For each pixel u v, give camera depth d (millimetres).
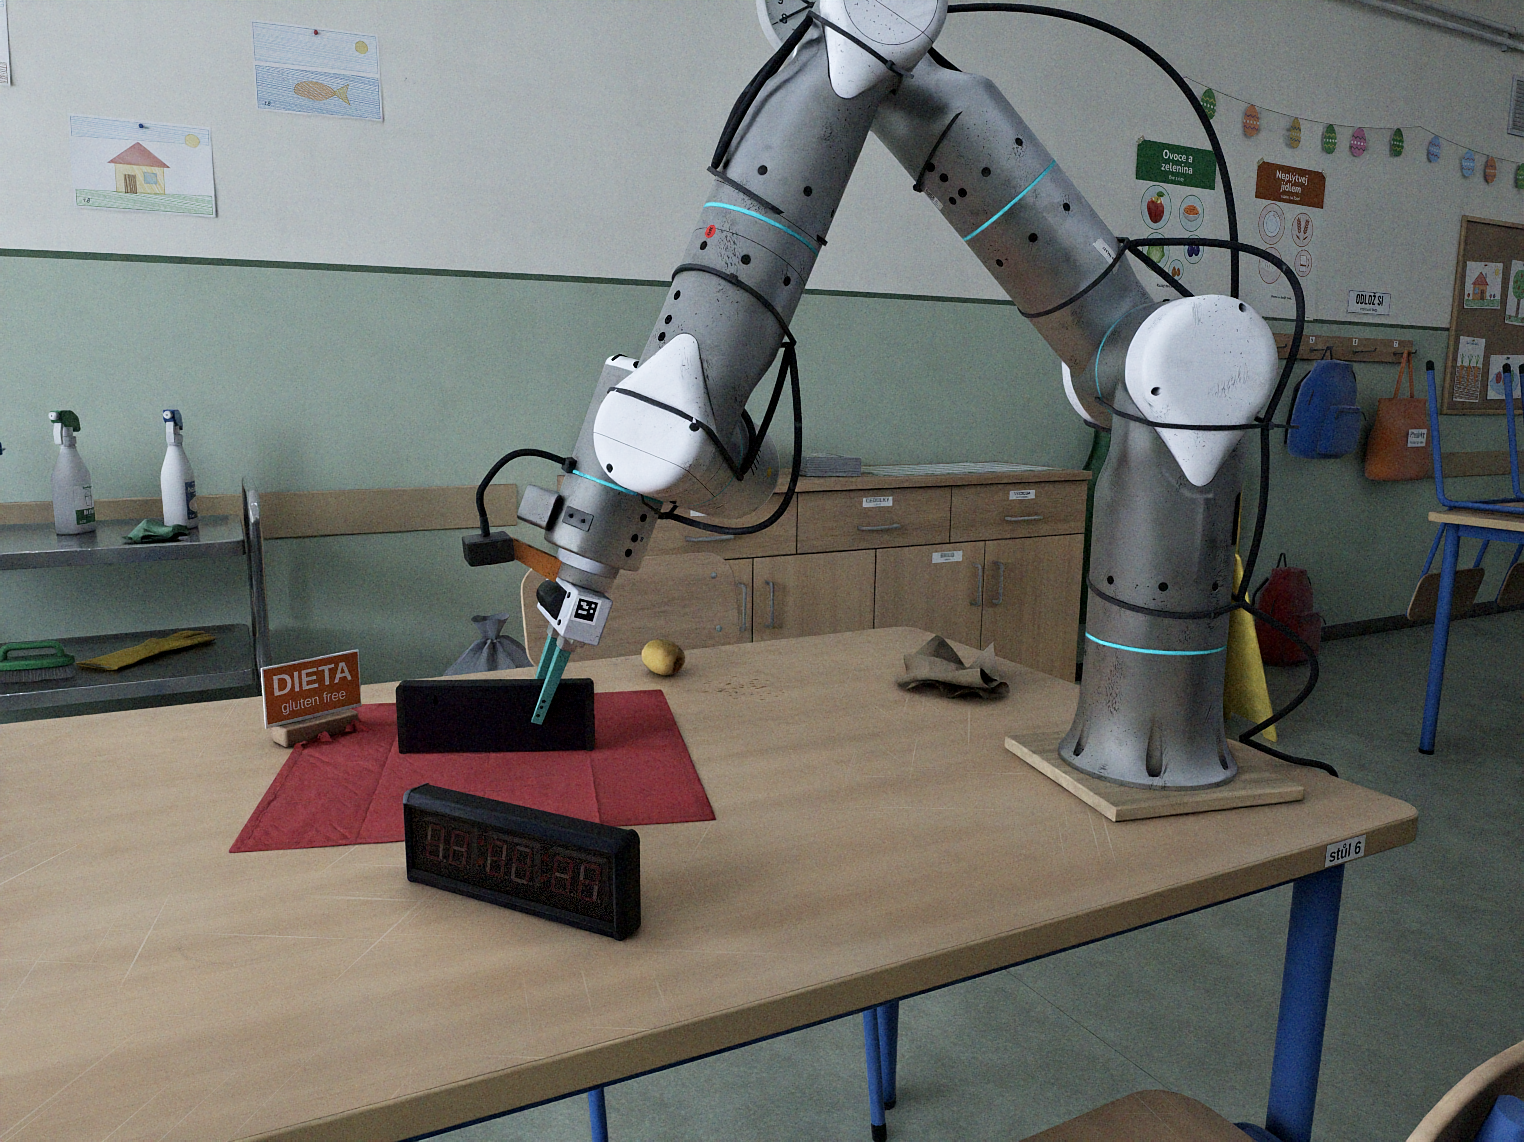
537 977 649
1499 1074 437
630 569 1012
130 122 2436
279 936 692
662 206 3050
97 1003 613
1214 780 930
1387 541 4871
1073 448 3904
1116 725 948
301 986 635
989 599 3249
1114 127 3757
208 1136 506
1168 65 940
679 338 847
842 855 822
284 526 2721
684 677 1319
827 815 899
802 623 2956
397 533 2859
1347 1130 1603
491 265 2860
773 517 942
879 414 3497
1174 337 859
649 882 775
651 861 809
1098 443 3865
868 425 3484
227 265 2574
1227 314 859
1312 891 939
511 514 2986
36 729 1096
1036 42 3548
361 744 1061
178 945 679
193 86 2481
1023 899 753
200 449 2611
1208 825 882
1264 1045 1817
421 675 2948
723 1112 1644
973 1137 1591
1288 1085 973
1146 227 3894
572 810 903
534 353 2950
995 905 744
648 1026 600
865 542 3009
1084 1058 1782
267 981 640
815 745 1074
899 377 3509
